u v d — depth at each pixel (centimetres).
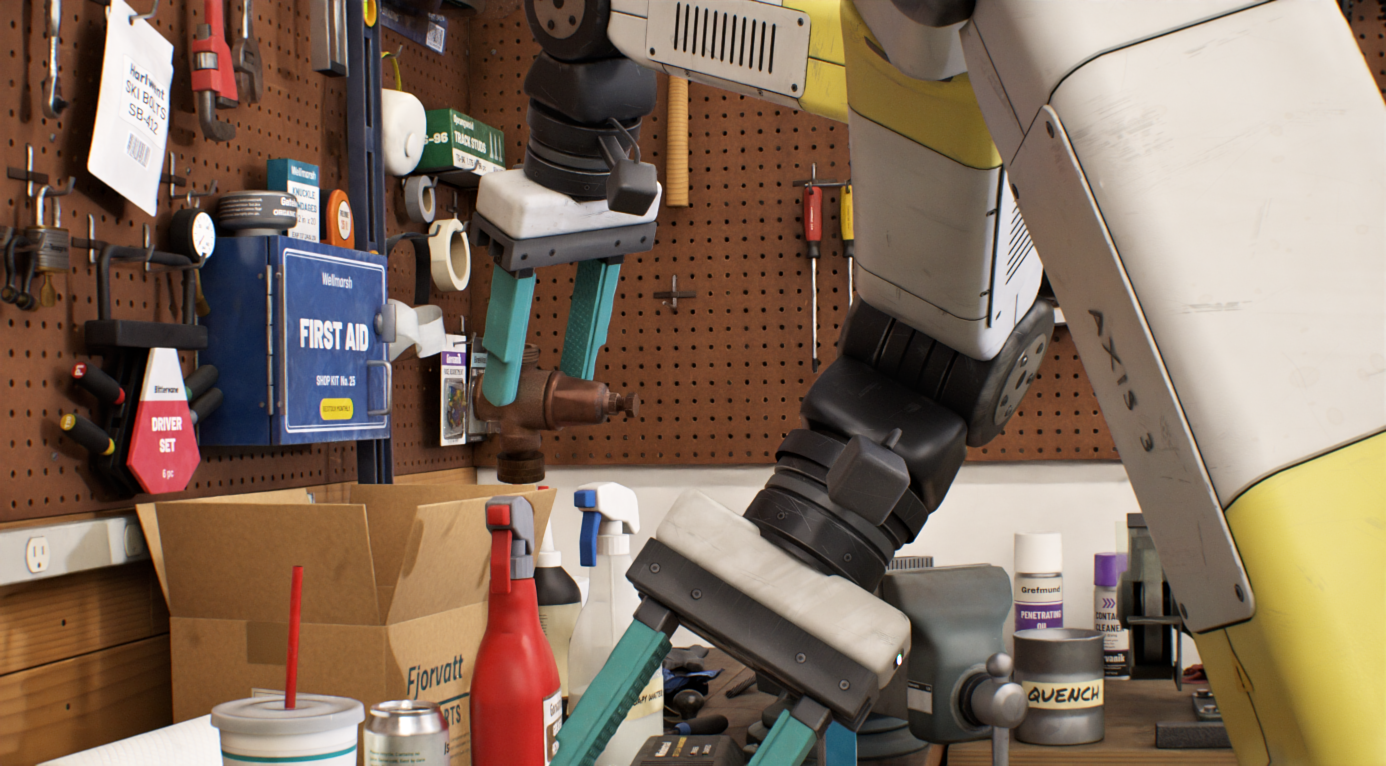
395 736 133.6
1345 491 37.9
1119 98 39.8
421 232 241.4
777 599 72.4
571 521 260.1
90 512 157.2
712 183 253.5
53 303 147.8
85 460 156.3
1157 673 203.2
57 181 152.3
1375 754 36.6
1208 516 39.5
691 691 193.1
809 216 246.9
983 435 76.0
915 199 63.9
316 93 207.5
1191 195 39.3
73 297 155.4
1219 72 40.0
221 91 173.3
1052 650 191.6
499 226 107.6
